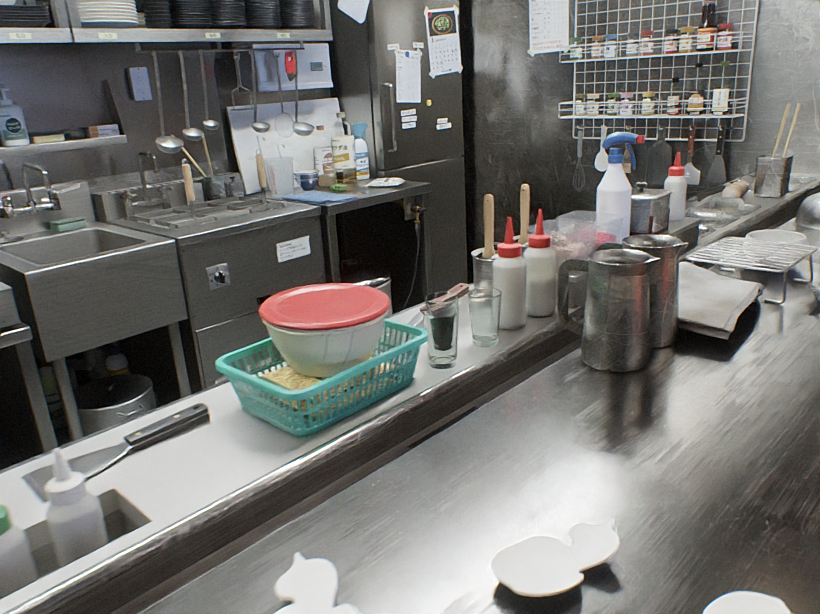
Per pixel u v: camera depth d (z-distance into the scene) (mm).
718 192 2306
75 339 1999
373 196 2757
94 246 2445
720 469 773
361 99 3208
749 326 1176
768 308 1254
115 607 671
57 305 1943
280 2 2660
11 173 2355
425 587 622
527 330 1208
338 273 2719
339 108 3330
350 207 2678
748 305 1275
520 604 596
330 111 3272
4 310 1846
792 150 2603
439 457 832
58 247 2363
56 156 2449
